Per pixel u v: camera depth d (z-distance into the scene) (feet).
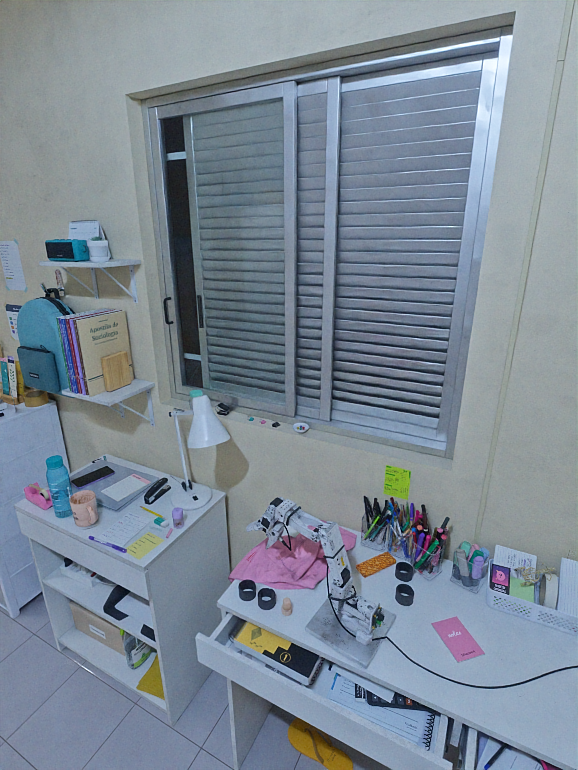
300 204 4.049
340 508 4.554
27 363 5.497
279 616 3.507
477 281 3.446
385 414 4.399
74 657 5.771
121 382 5.140
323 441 4.396
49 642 5.986
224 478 5.267
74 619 5.849
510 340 3.259
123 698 5.253
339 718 2.876
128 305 5.149
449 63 3.224
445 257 3.666
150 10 3.858
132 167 4.494
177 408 5.287
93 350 4.813
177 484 5.367
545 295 3.079
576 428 3.244
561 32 2.594
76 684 5.419
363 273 4.070
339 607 3.362
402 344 4.096
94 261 4.456
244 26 3.508
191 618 4.934
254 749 4.717
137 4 3.901
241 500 5.242
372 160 3.732
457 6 2.812
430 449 4.079
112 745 4.760
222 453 5.151
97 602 5.069
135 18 3.953
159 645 4.462
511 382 3.367
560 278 3.005
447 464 3.935
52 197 5.212
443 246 3.654
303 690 3.009
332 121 3.682
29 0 4.473
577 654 3.149
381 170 3.714
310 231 4.094
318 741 4.754
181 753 4.684
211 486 5.426
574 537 3.494
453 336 3.820
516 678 2.988
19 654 5.812
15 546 6.218
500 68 2.962
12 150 5.301
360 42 3.146
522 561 3.685
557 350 3.148
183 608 4.757
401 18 2.980
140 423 5.721
